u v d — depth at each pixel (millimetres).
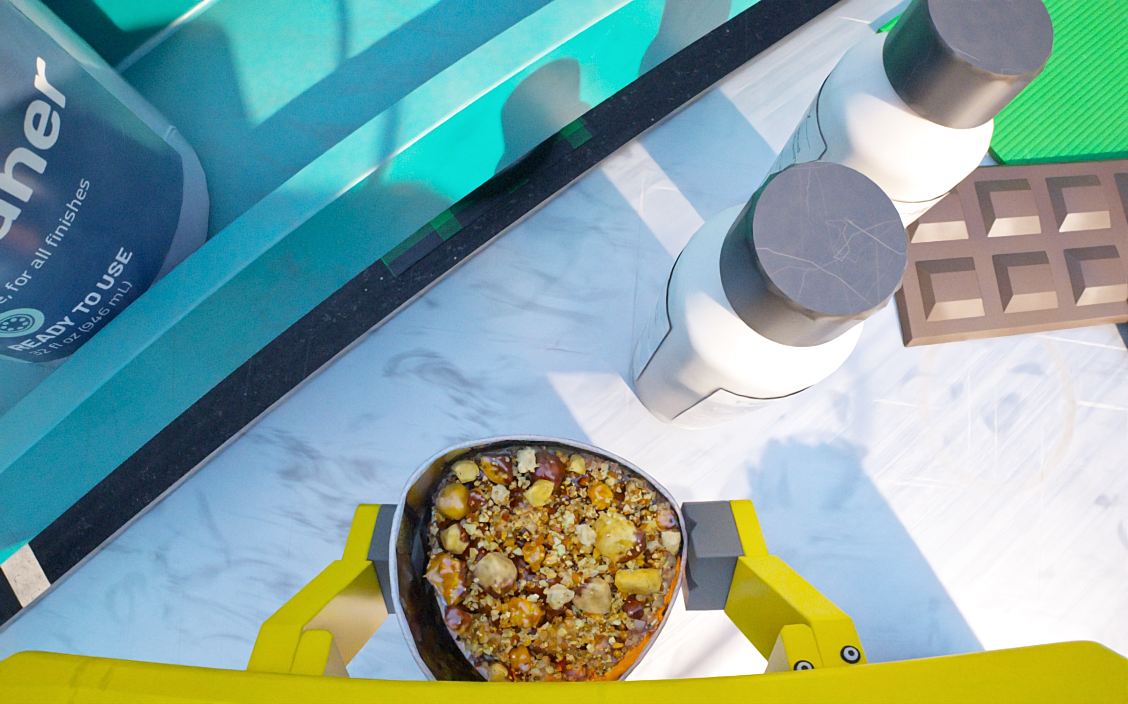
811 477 210
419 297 223
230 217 191
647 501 137
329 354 609
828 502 208
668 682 96
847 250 96
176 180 167
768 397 133
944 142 123
